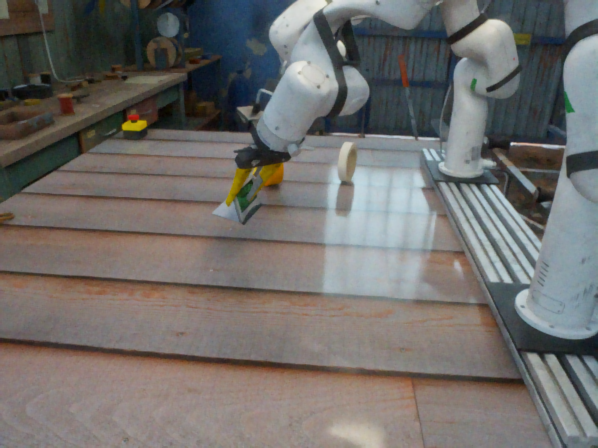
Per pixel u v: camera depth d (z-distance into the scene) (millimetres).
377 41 4819
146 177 1383
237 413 603
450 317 800
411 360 701
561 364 674
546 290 689
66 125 1918
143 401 615
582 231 628
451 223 1134
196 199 1241
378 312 809
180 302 820
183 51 3649
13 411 589
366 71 4803
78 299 819
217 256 970
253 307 813
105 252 973
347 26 766
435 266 955
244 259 962
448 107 4996
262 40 4984
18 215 1125
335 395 635
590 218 620
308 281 893
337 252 999
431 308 823
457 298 853
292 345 726
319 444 563
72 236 1033
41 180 1344
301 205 1222
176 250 989
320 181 1387
